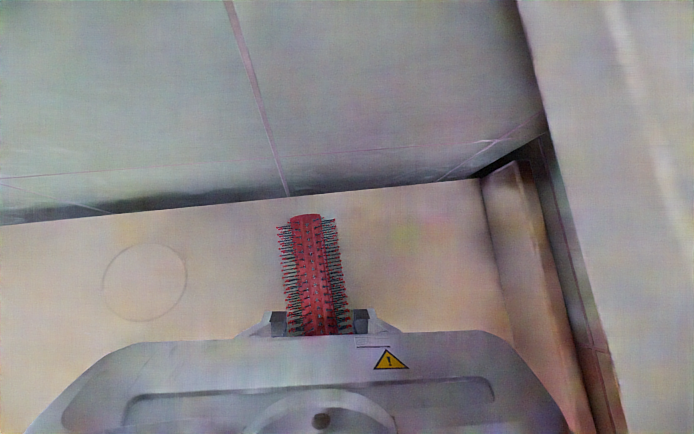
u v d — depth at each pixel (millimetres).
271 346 152
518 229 226
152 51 90
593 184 53
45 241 213
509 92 146
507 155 253
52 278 209
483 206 267
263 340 157
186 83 106
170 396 121
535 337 221
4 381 195
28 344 200
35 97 103
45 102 106
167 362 138
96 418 106
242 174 211
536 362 222
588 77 51
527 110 170
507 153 250
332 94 126
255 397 123
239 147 166
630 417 51
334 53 102
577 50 53
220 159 179
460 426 109
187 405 118
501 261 250
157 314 215
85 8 74
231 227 233
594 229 53
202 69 100
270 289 229
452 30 98
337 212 247
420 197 260
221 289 224
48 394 197
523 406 119
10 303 203
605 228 51
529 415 114
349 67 110
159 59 93
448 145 210
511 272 239
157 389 122
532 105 164
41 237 213
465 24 97
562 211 205
